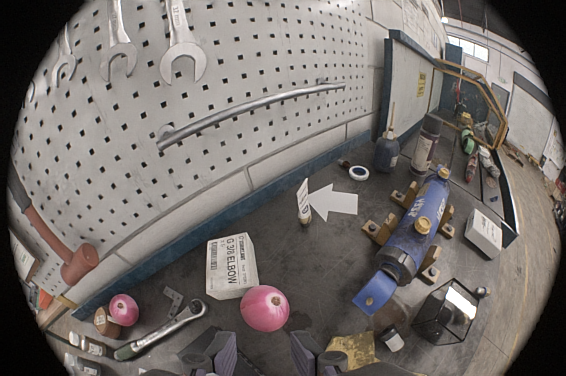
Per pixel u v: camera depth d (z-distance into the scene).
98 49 0.070
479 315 0.122
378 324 0.199
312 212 0.396
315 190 0.449
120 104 0.146
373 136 0.725
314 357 0.057
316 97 0.381
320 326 0.217
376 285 0.172
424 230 0.184
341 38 0.311
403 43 0.374
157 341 0.186
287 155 0.455
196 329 0.218
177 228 0.346
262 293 0.211
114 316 0.158
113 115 0.145
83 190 0.146
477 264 0.199
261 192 0.407
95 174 0.158
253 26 0.200
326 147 0.543
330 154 0.504
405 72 0.494
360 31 0.324
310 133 0.435
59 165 0.093
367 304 0.160
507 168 1.521
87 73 0.074
